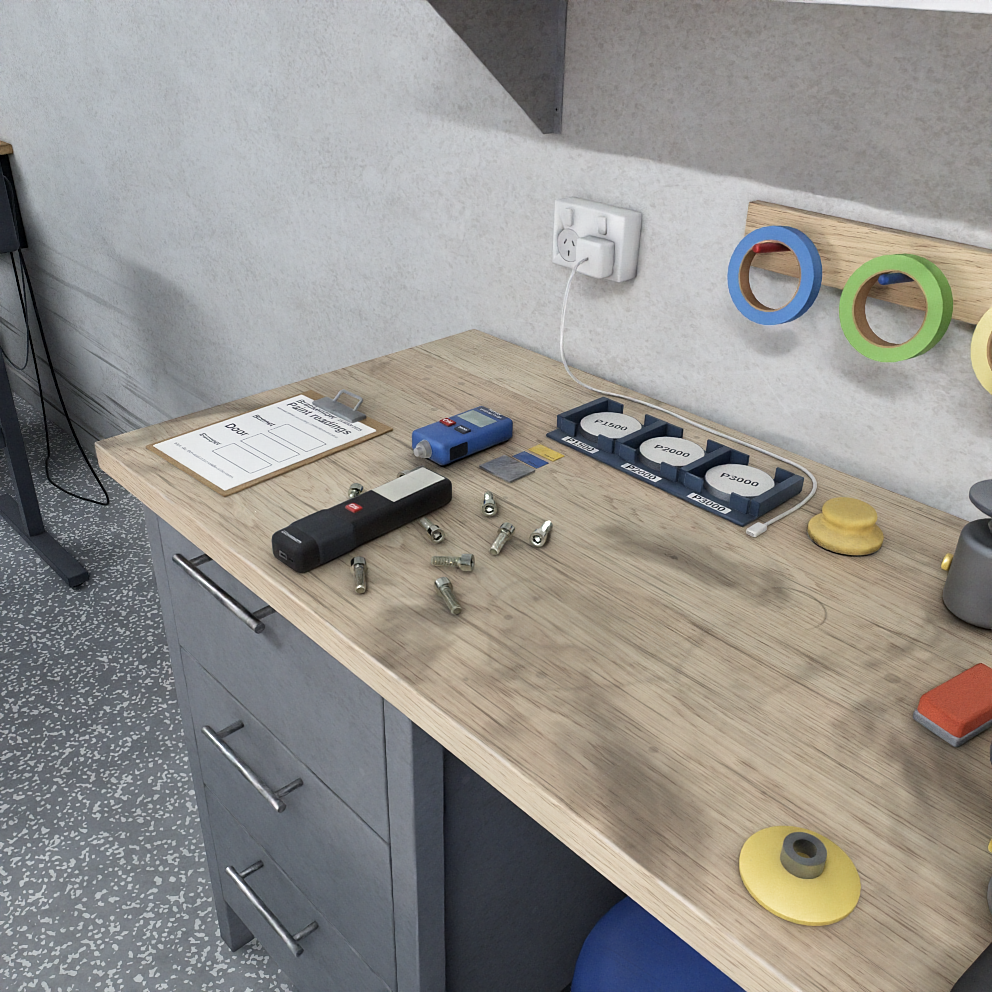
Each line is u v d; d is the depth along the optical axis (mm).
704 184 1156
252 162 1863
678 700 777
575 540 982
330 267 1786
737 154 1112
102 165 2357
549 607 882
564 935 1361
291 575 919
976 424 1013
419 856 969
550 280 1391
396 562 941
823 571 941
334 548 931
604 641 841
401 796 940
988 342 893
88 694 2107
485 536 985
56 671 2171
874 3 712
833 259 1049
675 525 1011
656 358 1296
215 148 1946
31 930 1607
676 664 816
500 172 1394
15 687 2122
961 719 727
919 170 972
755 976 587
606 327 1342
